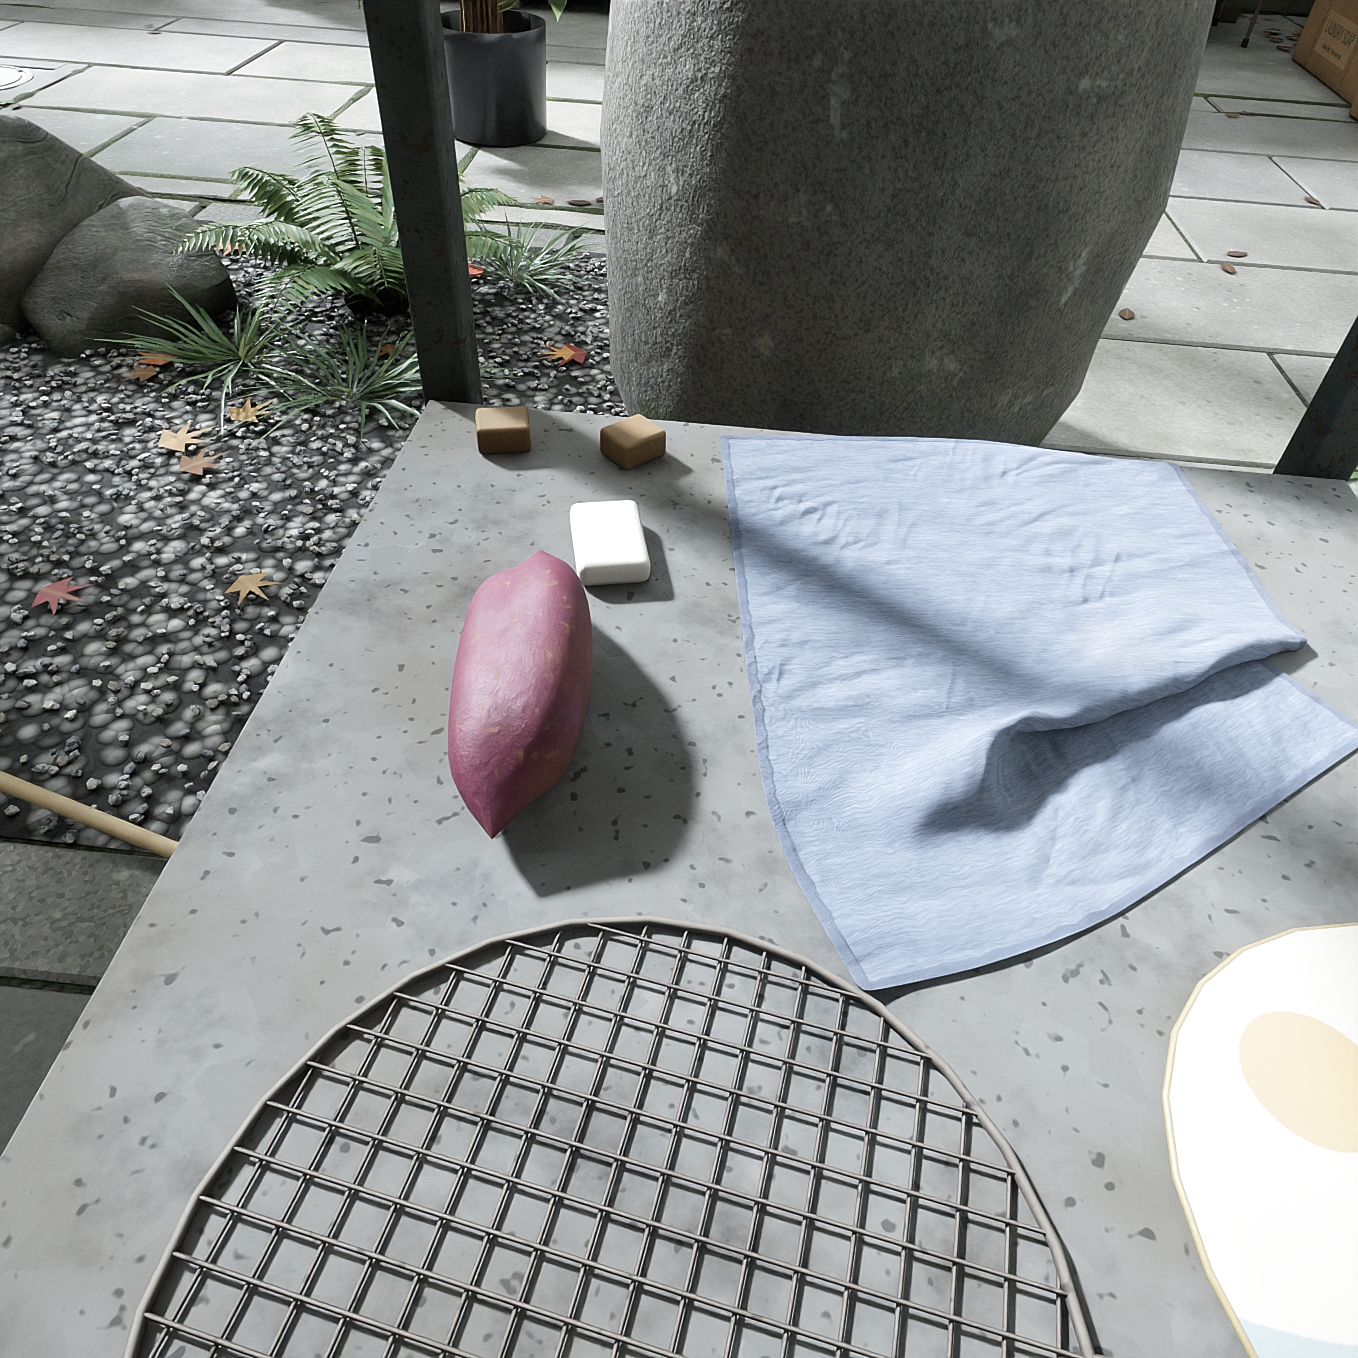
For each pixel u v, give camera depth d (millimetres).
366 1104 315
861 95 643
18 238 1100
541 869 383
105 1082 316
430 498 558
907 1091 327
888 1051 336
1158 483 604
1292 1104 326
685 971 354
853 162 668
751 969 353
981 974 359
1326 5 2404
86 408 1055
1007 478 600
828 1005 347
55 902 622
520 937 357
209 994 340
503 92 1672
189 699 757
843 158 669
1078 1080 332
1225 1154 313
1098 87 645
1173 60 674
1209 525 574
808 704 453
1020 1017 348
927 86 632
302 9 2434
